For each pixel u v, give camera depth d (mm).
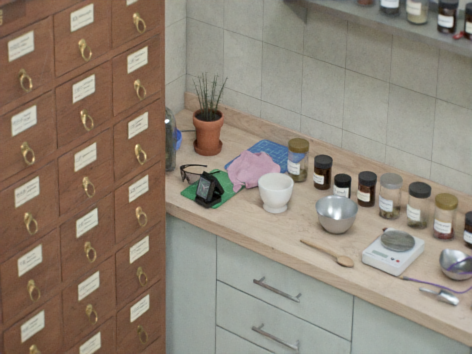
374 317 4170
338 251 4325
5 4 3582
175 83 5200
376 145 4753
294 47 4871
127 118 4209
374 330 4185
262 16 4928
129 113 4216
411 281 4173
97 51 4003
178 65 5192
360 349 4243
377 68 4661
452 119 4520
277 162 4873
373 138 4753
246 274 4476
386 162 4745
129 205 4319
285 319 4417
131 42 4147
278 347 4472
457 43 4191
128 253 4372
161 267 4569
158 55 4287
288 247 4339
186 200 4606
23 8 3674
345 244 4366
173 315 4765
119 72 4122
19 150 3782
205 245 4566
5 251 3821
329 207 4506
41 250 3963
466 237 4355
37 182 3880
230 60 5086
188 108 5268
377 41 4631
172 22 5095
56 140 3922
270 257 4358
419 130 4618
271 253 4350
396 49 4589
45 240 3972
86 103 4008
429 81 4538
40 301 4016
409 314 4054
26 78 3744
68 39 3871
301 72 4882
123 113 4188
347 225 4392
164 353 4703
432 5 4437
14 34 3662
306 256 4292
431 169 4630
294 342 4418
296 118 4955
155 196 4442
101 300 4292
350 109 4784
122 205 4285
